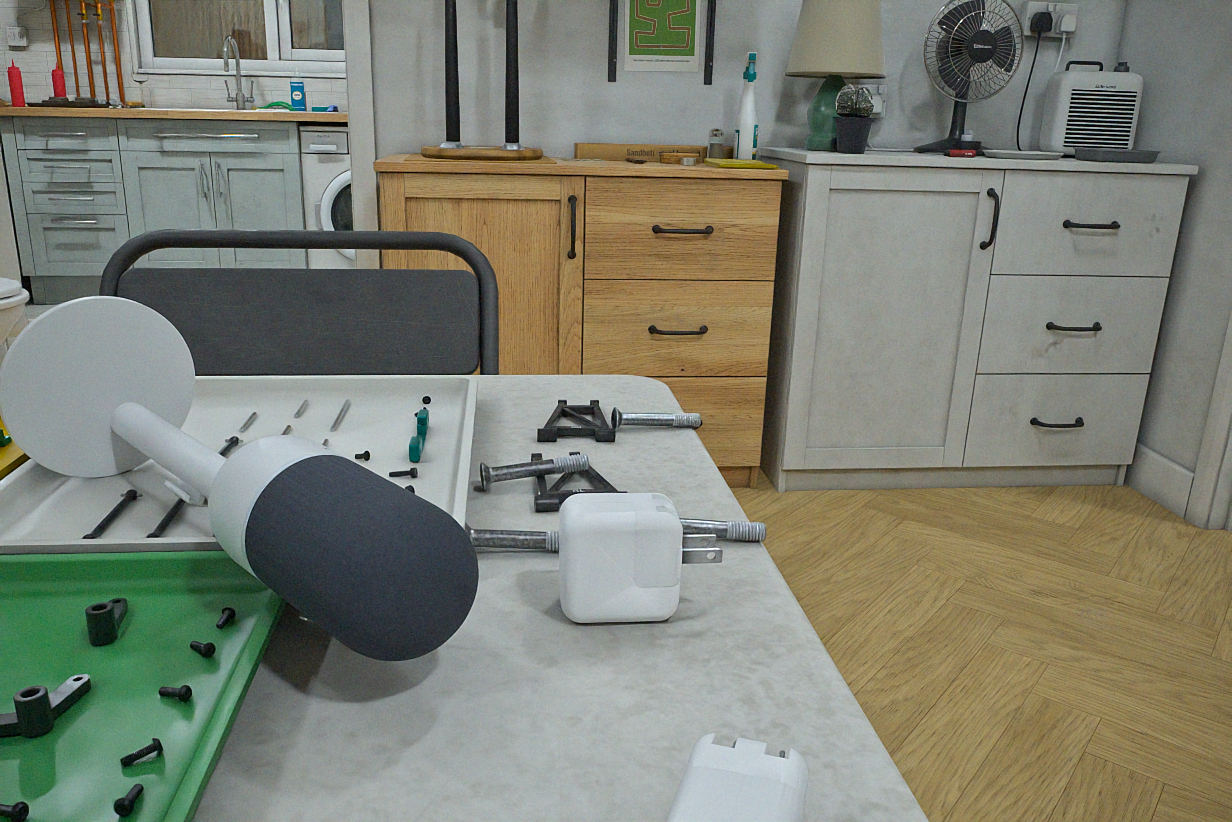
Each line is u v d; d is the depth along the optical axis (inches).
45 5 180.35
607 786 11.25
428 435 22.73
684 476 21.04
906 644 70.05
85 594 14.88
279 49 190.33
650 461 21.89
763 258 90.63
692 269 90.20
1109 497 99.05
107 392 19.20
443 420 23.86
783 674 13.63
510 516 18.70
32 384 18.12
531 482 20.45
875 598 76.73
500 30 96.70
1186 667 67.83
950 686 64.92
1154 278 94.40
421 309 42.08
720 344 92.78
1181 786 55.38
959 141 95.08
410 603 11.70
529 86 98.67
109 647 13.50
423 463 20.93
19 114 164.03
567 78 98.84
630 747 11.96
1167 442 97.10
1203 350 91.87
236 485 13.53
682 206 88.28
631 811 10.85
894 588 78.46
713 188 88.08
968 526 90.97
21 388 18.00
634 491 20.12
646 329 91.50
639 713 12.65
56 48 181.43
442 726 12.26
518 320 90.19
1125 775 56.26
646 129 101.29
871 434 96.55
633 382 28.31
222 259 176.85
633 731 12.27
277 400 25.09
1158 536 89.80
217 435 22.31
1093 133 97.52
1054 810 53.24
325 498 12.56
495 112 99.09
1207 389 91.38
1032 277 92.94
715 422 95.22
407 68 96.83
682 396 93.99
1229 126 88.07
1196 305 92.75
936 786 55.01
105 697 12.35
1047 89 100.03
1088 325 95.17
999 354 95.06
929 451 97.52
